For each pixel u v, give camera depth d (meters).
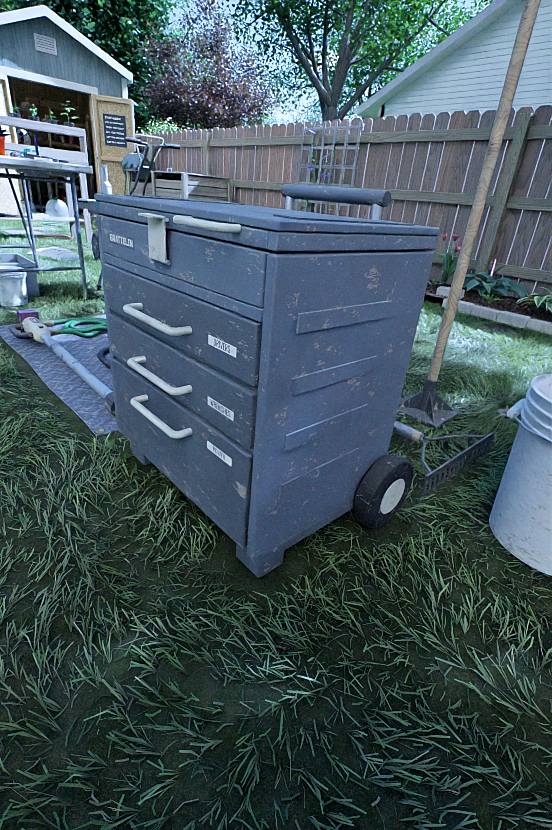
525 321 2.968
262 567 0.830
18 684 0.633
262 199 5.912
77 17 14.676
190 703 0.629
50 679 0.643
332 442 0.806
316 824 0.514
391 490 0.951
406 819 0.526
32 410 1.370
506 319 3.056
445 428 1.396
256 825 0.498
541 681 0.705
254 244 0.566
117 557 0.836
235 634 0.734
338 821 0.516
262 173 5.792
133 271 0.845
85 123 8.563
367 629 0.764
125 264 0.863
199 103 10.518
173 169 7.295
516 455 0.939
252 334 0.610
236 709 0.627
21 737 0.574
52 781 0.535
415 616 0.797
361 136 4.550
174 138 7.059
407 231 0.708
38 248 4.262
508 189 3.623
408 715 0.630
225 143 6.129
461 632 0.775
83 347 1.916
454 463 1.172
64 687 0.635
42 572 0.799
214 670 0.676
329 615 0.783
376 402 0.860
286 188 1.024
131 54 16.657
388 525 1.019
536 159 3.502
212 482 0.809
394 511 1.020
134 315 0.788
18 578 0.798
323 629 0.746
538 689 0.692
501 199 3.680
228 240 0.605
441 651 0.738
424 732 0.621
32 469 1.097
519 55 1.124
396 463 0.935
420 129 4.122
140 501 1.021
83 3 15.296
